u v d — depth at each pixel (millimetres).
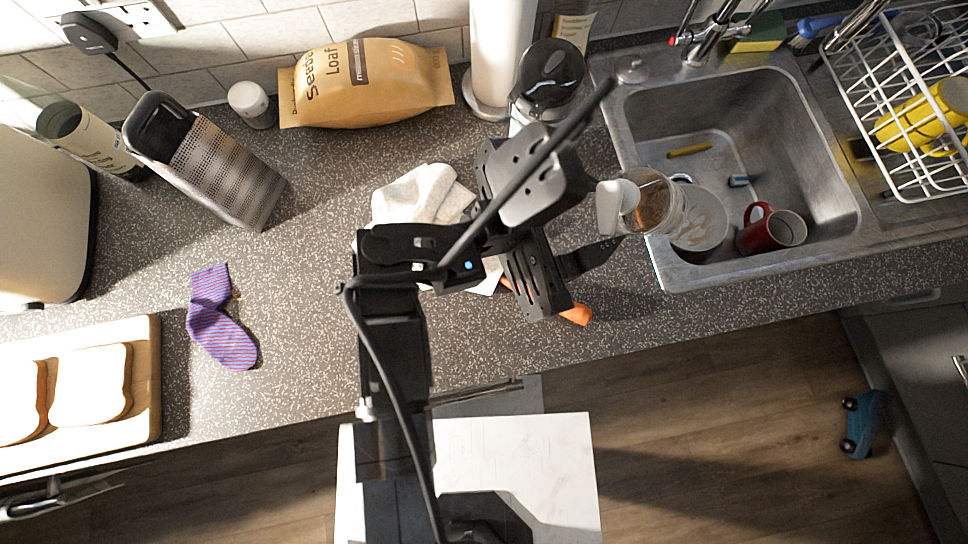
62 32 527
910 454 1352
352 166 670
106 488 901
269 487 1361
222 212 588
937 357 1164
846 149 680
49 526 1331
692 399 1433
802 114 707
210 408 567
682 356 1474
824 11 755
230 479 1368
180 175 480
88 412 533
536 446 621
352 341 592
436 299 609
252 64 644
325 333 595
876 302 1306
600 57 724
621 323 598
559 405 1429
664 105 767
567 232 637
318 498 1352
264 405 568
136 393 552
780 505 1342
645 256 626
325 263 625
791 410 1422
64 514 1341
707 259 783
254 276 619
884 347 1309
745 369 1461
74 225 601
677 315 601
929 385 1199
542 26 689
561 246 631
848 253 622
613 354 586
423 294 611
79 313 604
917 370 1224
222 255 629
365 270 233
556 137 158
